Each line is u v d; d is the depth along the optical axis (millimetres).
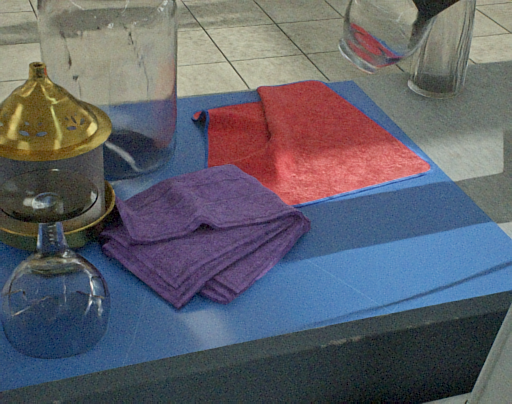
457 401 802
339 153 1164
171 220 961
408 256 990
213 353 722
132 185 1075
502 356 672
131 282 923
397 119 1264
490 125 1265
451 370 814
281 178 1098
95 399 683
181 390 710
